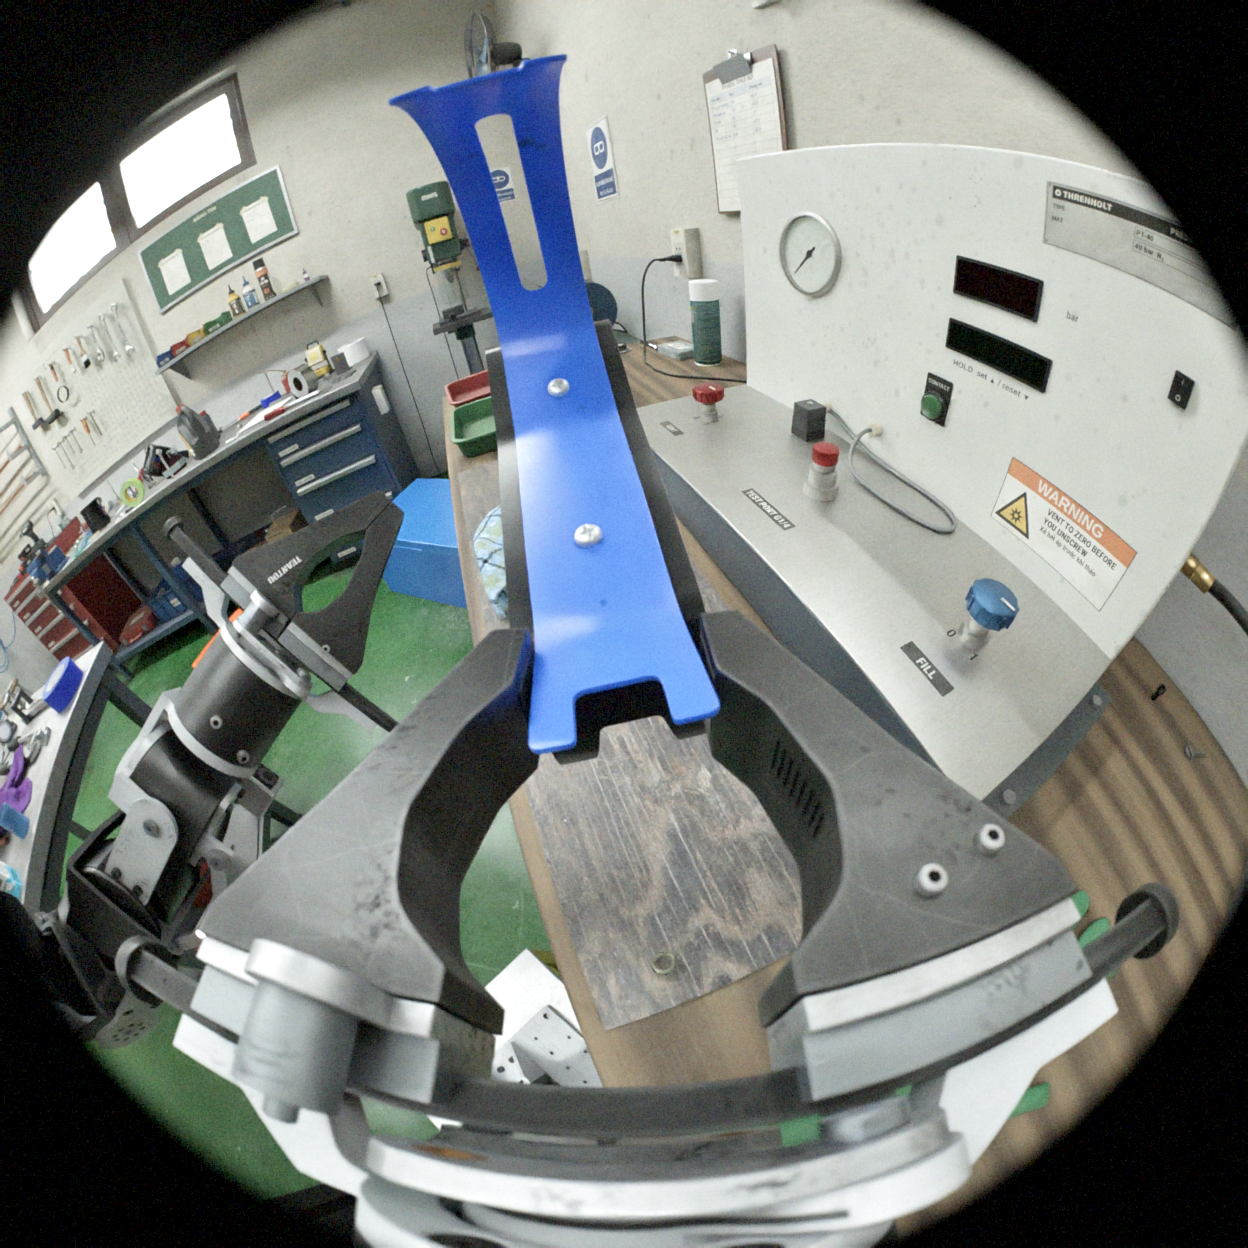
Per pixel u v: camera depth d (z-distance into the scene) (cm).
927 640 27.2
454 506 61.0
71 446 130.1
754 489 41.4
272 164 105.6
